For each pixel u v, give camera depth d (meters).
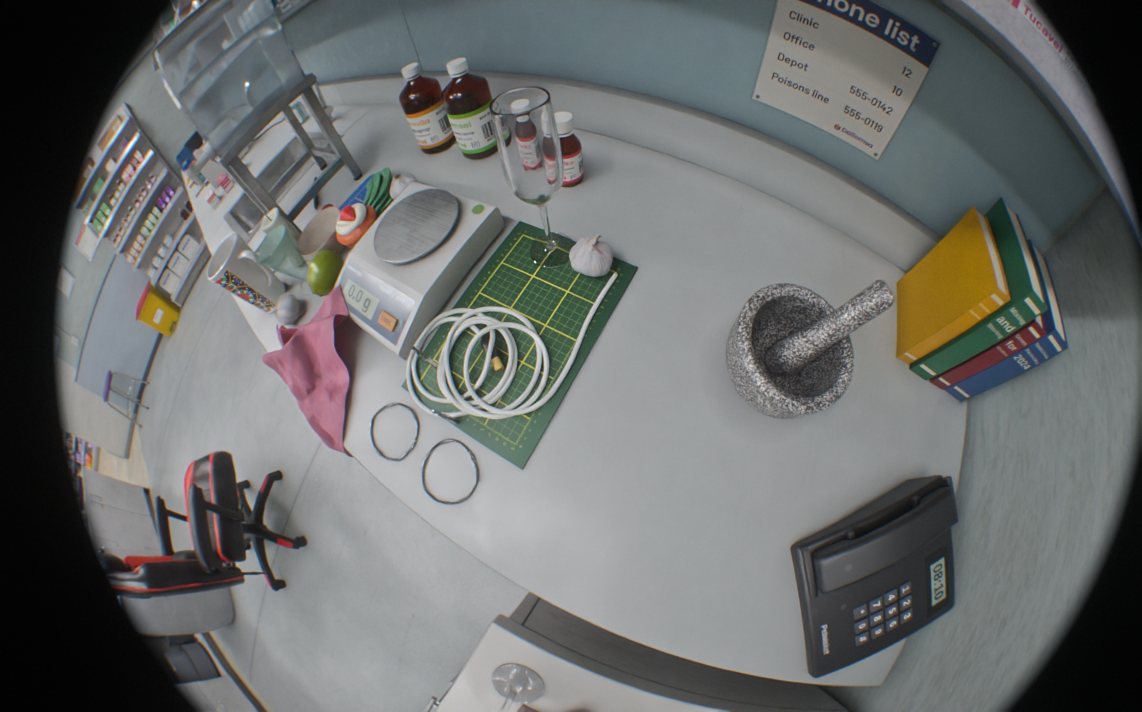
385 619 0.908
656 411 0.359
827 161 0.392
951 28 0.118
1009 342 0.209
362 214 0.405
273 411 1.244
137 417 1.112
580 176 0.477
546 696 0.233
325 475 1.139
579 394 0.368
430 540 1.064
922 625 0.180
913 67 0.197
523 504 0.323
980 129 0.186
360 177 0.537
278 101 0.283
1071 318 0.141
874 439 0.333
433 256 0.386
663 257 0.434
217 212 0.601
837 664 0.204
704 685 0.273
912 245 0.381
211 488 0.652
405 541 1.055
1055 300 0.160
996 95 0.133
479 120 0.455
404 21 0.430
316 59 0.574
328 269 0.391
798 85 0.319
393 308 0.370
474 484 0.330
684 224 0.456
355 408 0.361
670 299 0.410
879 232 0.407
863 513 0.279
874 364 0.371
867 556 0.222
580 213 0.466
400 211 0.407
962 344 0.268
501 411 0.346
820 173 0.395
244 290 0.344
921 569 0.212
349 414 0.358
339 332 0.404
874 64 0.230
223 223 0.565
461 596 0.981
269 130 0.791
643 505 0.321
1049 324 0.153
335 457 1.174
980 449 0.285
